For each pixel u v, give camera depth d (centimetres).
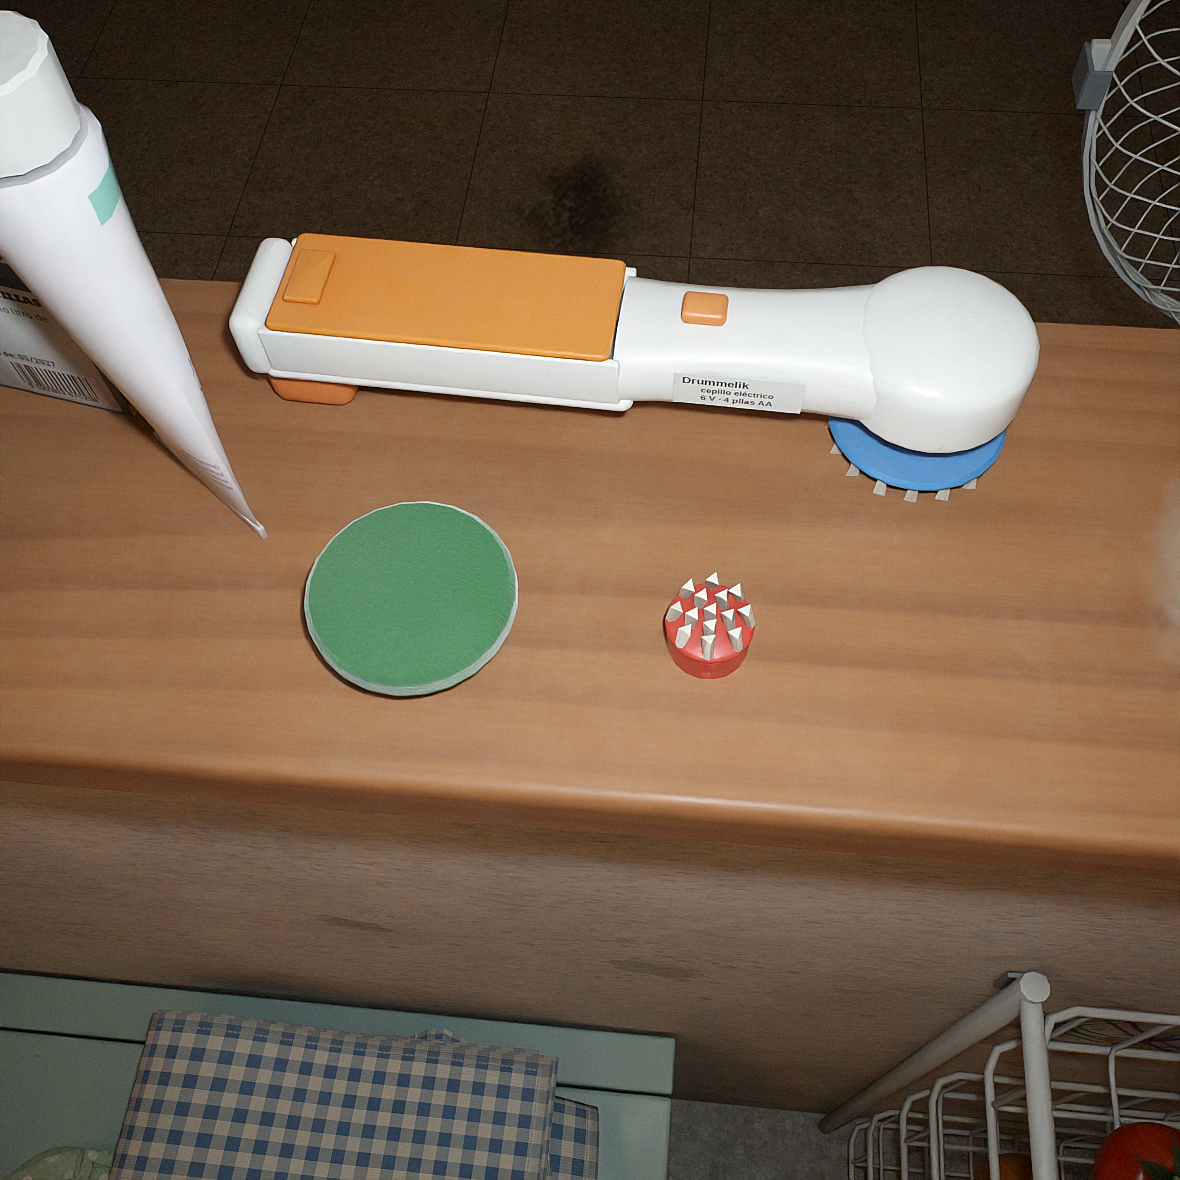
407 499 38.9
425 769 34.1
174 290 44.0
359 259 37.6
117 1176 79.4
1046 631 35.7
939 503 38.1
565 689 35.2
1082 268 190.8
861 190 201.4
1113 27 221.2
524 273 37.1
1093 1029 74.0
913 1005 73.0
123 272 29.0
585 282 36.8
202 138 213.5
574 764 34.0
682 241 196.7
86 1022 92.3
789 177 203.6
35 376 40.4
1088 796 33.0
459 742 34.4
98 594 37.4
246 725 34.9
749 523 38.0
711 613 33.9
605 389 36.6
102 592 37.4
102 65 225.0
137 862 60.5
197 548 38.1
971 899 51.7
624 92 216.3
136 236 29.4
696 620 33.8
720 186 203.0
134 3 234.6
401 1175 80.0
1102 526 37.5
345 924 68.5
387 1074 83.7
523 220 200.4
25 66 24.7
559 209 201.4
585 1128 84.7
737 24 225.2
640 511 38.3
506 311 36.3
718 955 66.1
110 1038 92.2
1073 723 34.1
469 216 201.3
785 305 35.9
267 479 39.4
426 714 34.9
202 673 35.9
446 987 83.3
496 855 52.9
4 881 67.4
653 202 201.6
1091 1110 94.8
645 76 218.4
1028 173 202.2
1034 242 194.0
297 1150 80.2
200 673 35.9
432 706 35.1
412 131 212.7
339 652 33.5
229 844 55.7
